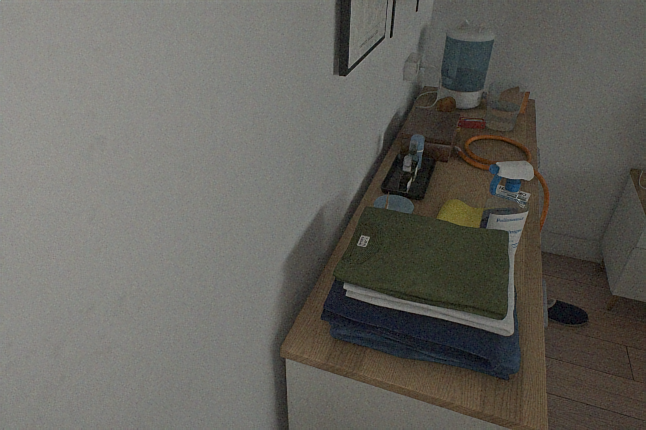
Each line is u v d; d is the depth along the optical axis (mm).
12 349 347
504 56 2037
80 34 347
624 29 1837
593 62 1933
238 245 676
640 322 2050
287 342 902
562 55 1958
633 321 2055
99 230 406
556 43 1943
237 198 643
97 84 371
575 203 2273
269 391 954
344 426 964
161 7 423
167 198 490
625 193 2100
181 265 543
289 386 956
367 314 826
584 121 2064
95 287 416
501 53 2035
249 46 588
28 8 305
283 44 681
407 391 825
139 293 478
